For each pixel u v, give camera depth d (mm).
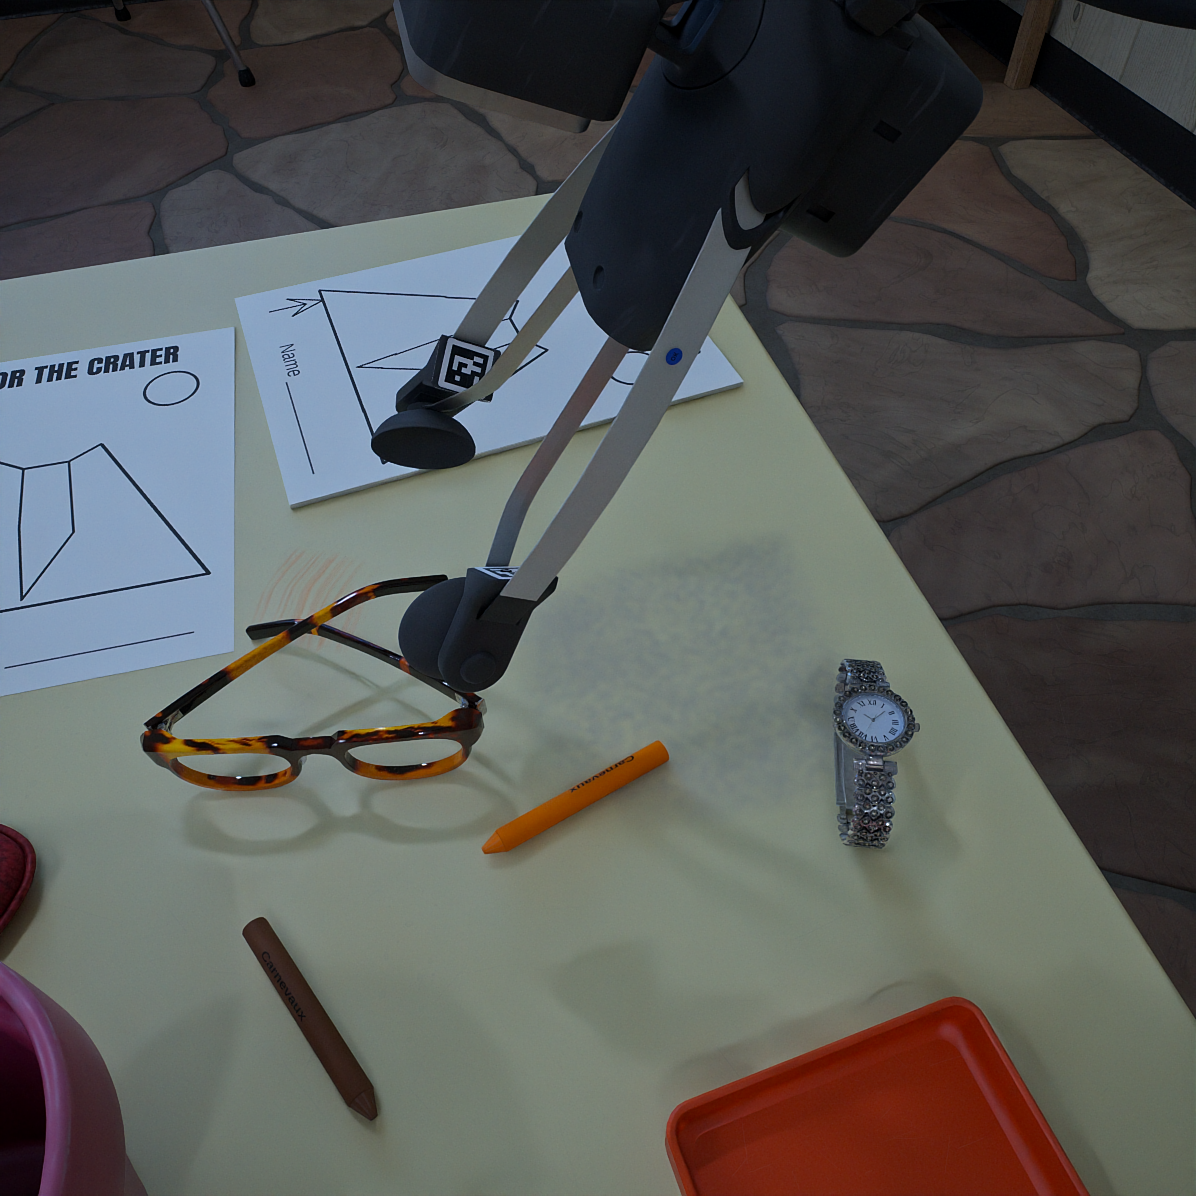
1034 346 1536
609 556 516
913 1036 356
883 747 383
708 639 480
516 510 311
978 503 1318
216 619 495
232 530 535
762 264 1709
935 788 425
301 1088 354
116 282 696
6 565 522
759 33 214
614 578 506
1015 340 1552
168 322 663
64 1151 229
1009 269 1675
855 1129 338
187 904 399
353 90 2194
